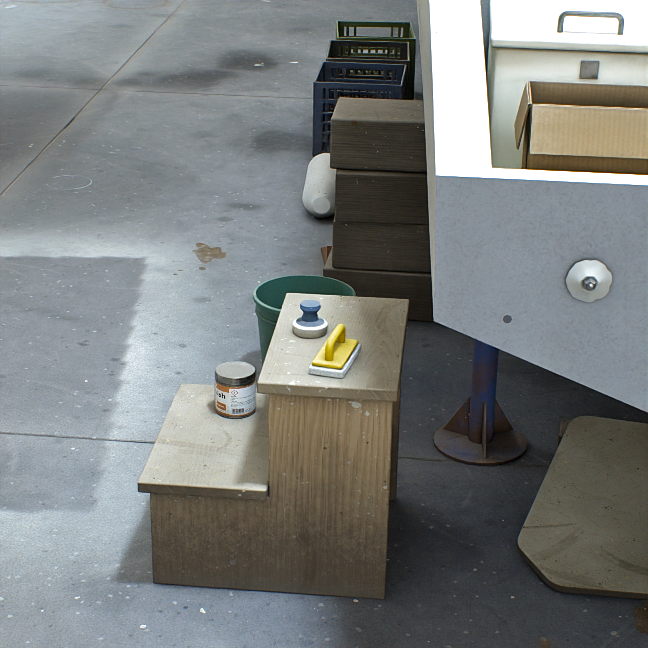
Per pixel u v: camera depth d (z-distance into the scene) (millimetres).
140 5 8467
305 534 2984
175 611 2979
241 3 8568
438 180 2258
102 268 4697
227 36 7772
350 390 2824
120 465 3526
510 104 2505
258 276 4657
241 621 2951
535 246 2284
